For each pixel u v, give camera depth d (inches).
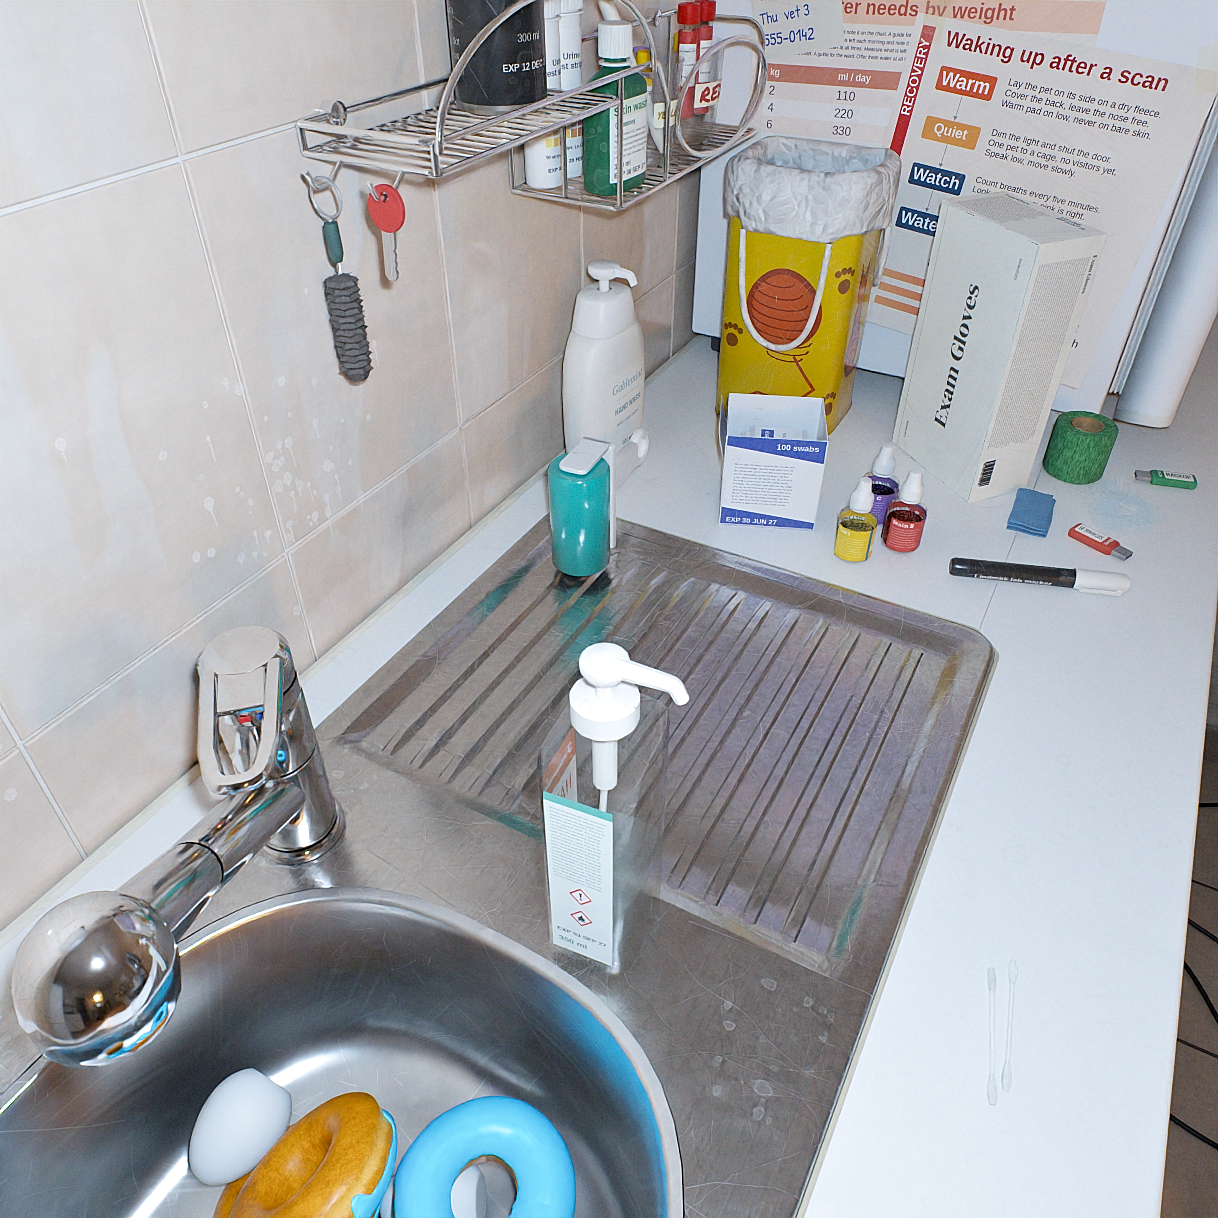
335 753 24.98
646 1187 19.41
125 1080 20.62
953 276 32.33
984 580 30.85
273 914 21.54
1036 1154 17.50
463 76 23.58
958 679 27.10
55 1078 18.96
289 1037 23.98
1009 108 32.68
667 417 39.43
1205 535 32.78
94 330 18.66
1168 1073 18.64
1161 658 27.93
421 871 22.16
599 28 25.94
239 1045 23.07
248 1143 20.50
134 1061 20.66
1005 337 30.75
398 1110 23.52
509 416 33.13
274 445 23.84
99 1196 20.93
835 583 30.74
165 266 19.60
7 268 16.86
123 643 21.60
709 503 34.40
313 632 27.42
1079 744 25.32
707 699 26.67
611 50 26.04
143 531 21.14
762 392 37.79
